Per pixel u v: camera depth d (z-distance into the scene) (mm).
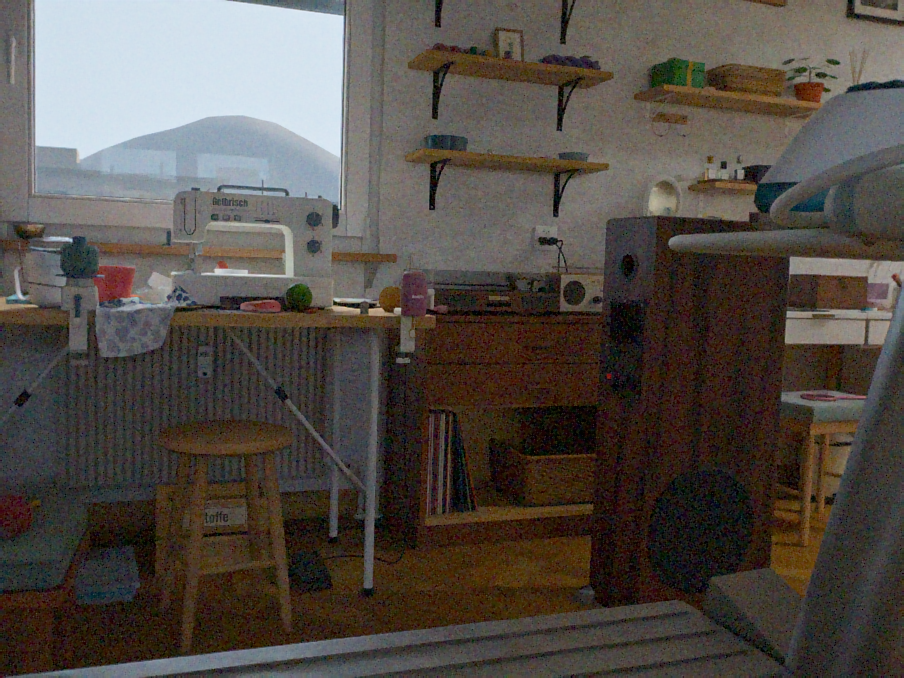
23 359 2596
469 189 3027
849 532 166
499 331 2613
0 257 2492
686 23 3261
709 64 3311
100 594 2139
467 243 3041
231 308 2100
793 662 181
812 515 3161
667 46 3242
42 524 1618
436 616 2132
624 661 181
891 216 270
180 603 2158
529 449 3068
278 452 2750
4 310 1824
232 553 2396
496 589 2325
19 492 2624
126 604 2141
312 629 2032
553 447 3096
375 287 2943
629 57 3193
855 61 3453
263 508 2411
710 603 211
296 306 2111
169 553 2077
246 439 1948
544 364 2673
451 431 2663
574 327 2697
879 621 165
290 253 2274
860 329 3055
